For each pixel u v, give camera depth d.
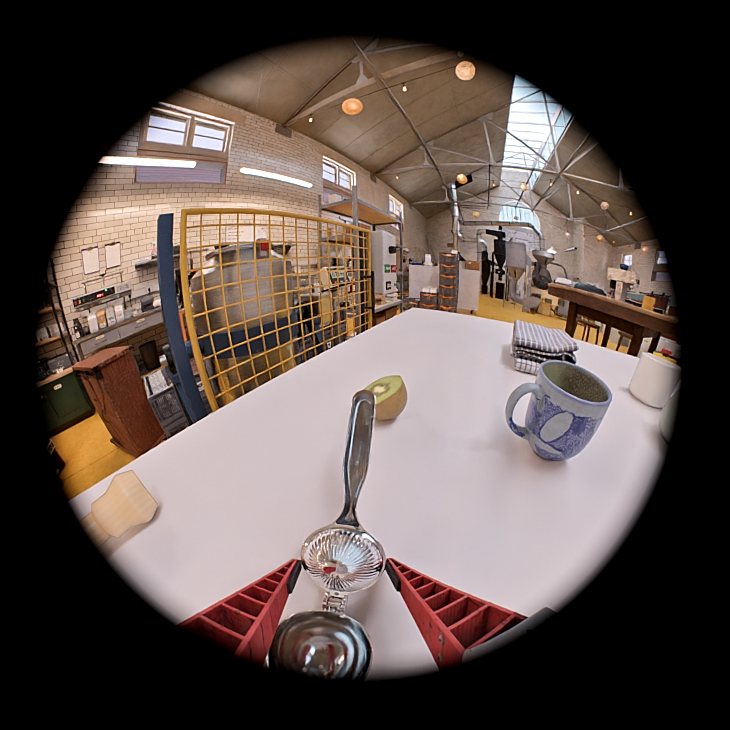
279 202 3.270
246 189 2.560
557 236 7.422
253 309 0.577
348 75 1.451
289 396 0.278
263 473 0.158
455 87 1.770
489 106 2.237
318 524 0.117
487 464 0.154
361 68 1.190
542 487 0.110
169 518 0.086
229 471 0.153
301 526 0.114
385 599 0.062
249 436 0.201
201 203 2.001
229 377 0.616
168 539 0.070
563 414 0.106
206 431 0.199
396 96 2.155
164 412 0.736
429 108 2.585
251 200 2.749
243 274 0.523
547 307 5.477
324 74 1.336
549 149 3.253
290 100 1.746
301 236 4.051
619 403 0.160
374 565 0.068
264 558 0.084
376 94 2.054
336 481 0.156
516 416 0.208
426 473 0.158
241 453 0.177
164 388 0.775
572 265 7.493
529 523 0.085
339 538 0.078
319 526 0.116
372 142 3.885
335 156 3.978
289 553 0.092
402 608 0.055
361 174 5.144
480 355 0.386
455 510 0.119
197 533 0.086
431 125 3.314
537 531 0.076
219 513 0.109
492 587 0.053
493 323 0.640
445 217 11.276
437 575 0.073
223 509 0.114
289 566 0.069
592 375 0.118
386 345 0.448
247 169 1.830
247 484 0.144
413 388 0.289
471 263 4.265
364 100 2.203
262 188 2.818
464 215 10.540
